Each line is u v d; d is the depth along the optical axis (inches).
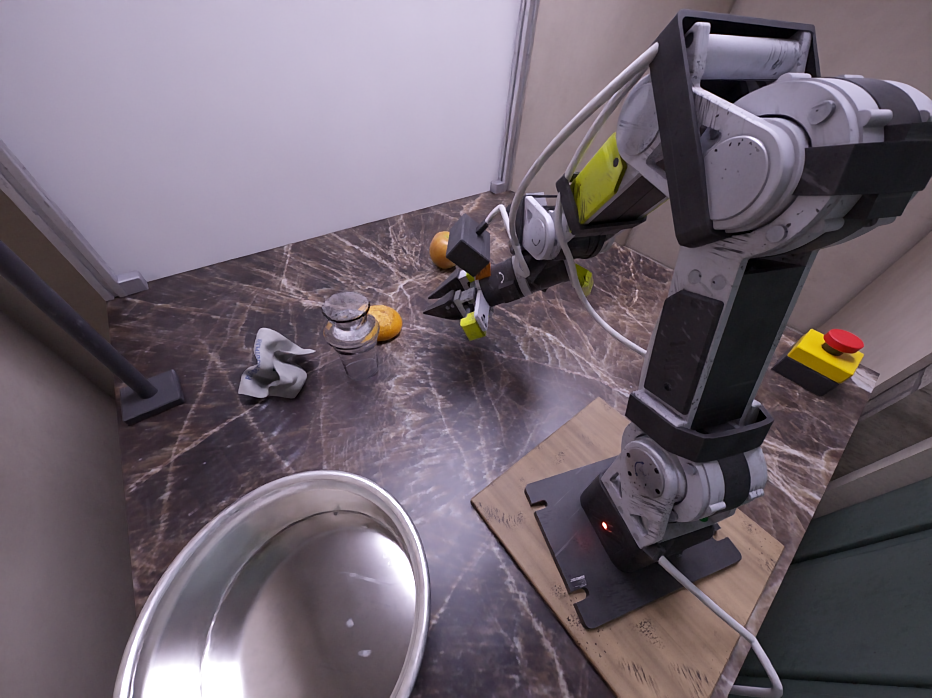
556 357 20.41
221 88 19.95
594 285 26.01
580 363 20.17
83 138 17.89
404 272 25.90
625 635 11.16
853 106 5.01
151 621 8.80
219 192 22.92
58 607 17.08
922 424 19.81
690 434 8.31
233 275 24.50
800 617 19.15
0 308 24.03
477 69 28.81
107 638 18.80
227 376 18.15
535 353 20.56
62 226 18.56
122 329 20.17
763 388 19.53
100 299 27.24
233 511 10.67
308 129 23.89
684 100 6.63
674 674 10.55
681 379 8.39
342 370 18.85
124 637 19.89
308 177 25.77
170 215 22.05
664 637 11.17
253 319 21.37
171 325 20.62
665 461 9.13
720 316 7.30
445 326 21.84
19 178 16.68
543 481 14.29
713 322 7.37
